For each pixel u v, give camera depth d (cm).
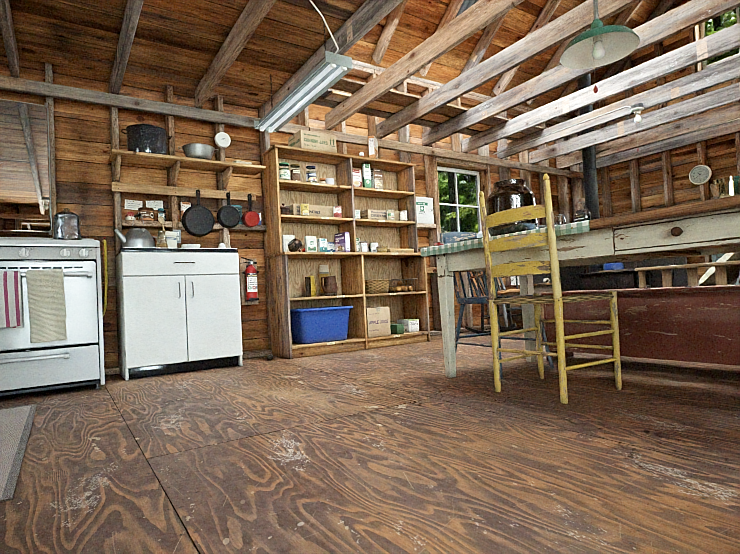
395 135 525.1
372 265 480.2
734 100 434.8
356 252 422.7
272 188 406.2
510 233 222.7
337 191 448.3
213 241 409.7
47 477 140.8
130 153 340.5
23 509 118.9
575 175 674.9
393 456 143.8
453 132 484.0
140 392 271.0
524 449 144.1
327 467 137.3
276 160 398.9
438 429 169.3
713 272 310.7
